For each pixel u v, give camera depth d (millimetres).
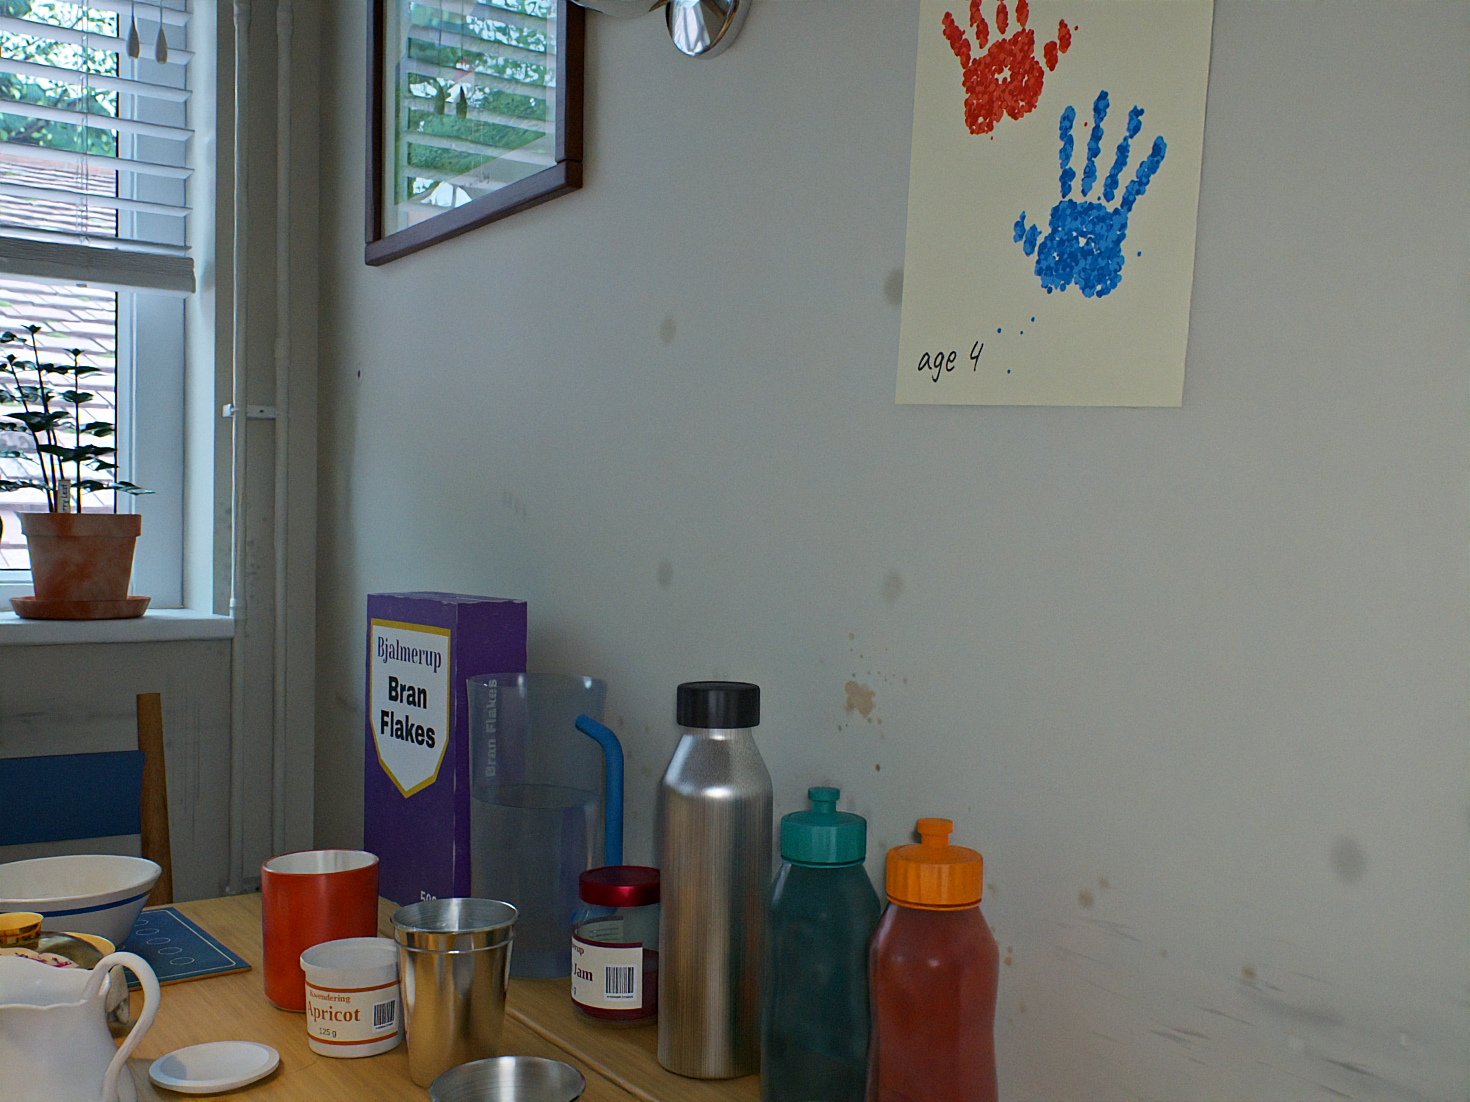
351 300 1646
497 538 1332
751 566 1000
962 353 826
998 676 805
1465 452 589
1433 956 600
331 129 1702
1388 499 616
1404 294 610
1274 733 661
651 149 1110
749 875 882
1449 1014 594
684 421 1071
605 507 1168
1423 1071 603
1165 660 711
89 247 1619
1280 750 659
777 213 976
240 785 1664
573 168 1190
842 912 794
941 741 843
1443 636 596
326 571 1714
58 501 1542
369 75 1551
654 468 1106
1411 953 608
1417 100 606
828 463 930
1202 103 692
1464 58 590
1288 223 656
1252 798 671
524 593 1287
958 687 831
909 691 866
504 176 1298
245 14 1646
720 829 875
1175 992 706
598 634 1177
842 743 918
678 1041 884
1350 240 631
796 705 958
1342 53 634
